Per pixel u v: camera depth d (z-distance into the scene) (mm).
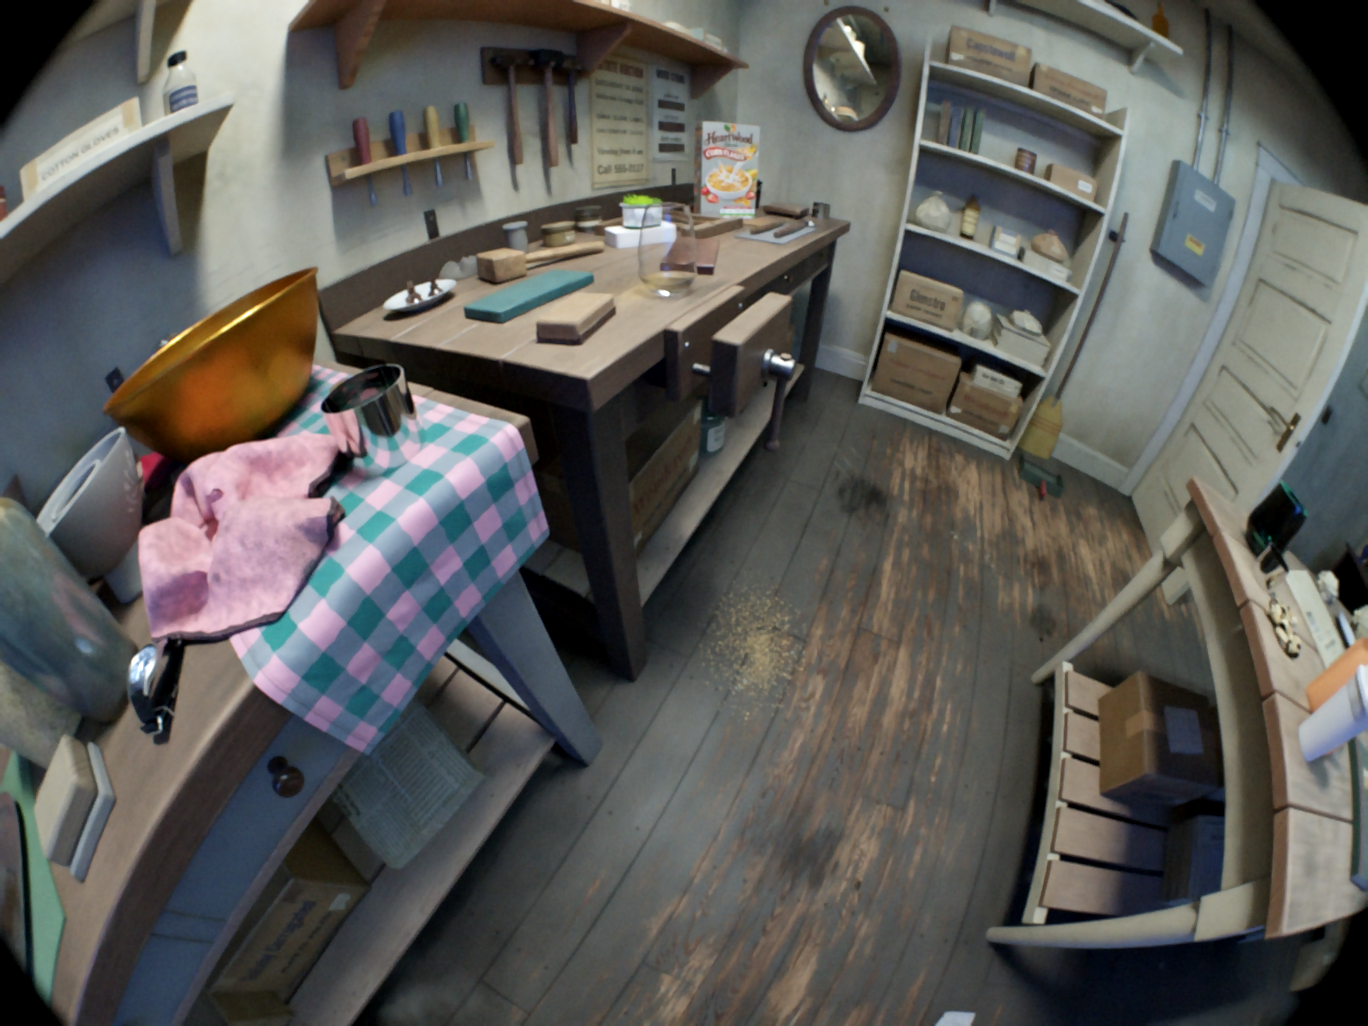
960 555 1392
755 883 766
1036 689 1026
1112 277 1126
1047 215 1149
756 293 904
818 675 1117
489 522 331
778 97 1366
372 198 533
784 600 1283
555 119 814
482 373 495
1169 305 994
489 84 605
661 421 1101
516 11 456
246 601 201
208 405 243
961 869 724
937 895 691
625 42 779
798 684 1100
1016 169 963
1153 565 623
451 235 755
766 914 715
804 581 1329
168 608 171
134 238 205
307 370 363
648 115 1073
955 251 1516
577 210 979
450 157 655
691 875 784
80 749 82
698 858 811
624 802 899
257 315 250
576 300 508
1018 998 434
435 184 666
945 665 1113
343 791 625
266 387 298
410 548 266
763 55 1223
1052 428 1706
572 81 737
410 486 280
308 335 337
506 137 737
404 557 263
